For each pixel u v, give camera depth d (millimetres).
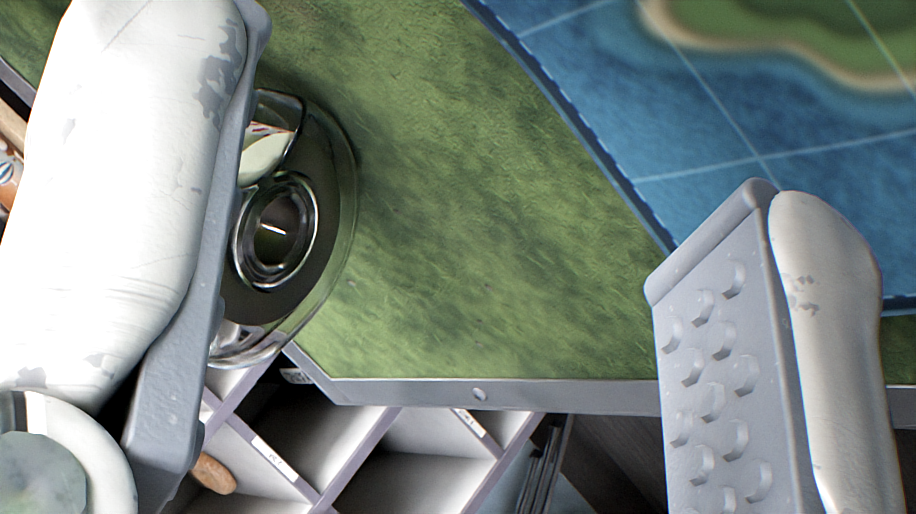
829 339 90
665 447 101
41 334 72
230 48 83
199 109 80
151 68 80
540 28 279
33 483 67
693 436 98
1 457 67
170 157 78
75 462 68
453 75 323
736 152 273
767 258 93
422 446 2212
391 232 415
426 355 476
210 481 2098
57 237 75
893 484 88
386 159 379
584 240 348
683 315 102
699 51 254
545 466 2447
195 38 82
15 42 468
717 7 240
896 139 235
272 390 2308
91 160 78
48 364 71
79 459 69
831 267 92
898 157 238
